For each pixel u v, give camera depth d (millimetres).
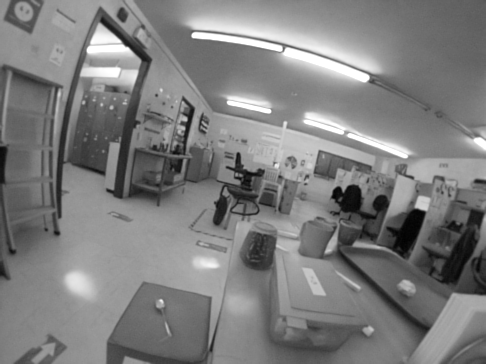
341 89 2544
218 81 3568
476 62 841
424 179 4117
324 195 6738
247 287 294
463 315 99
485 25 535
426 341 127
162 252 1461
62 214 1427
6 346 298
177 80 3211
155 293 521
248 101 4506
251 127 6624
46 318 508
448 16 675
